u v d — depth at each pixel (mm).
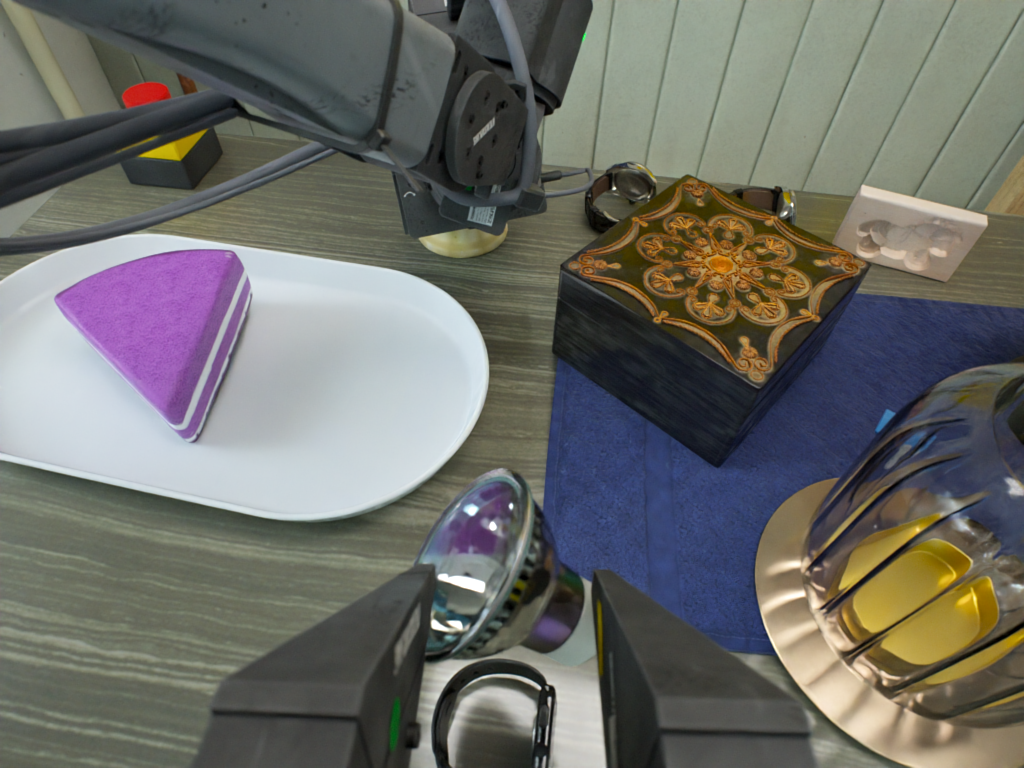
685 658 123
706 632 347
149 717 320
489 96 269
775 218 443
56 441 417
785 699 106
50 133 185
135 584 364
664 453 420
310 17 170
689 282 400
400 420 431
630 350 406
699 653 126
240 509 362
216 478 401
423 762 310
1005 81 859
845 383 460
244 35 154
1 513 391
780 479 408
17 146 178
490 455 422
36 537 381
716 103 955
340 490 397
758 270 404
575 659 203
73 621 350
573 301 419
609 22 890
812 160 996
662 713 103
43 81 786
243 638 346
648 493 401
